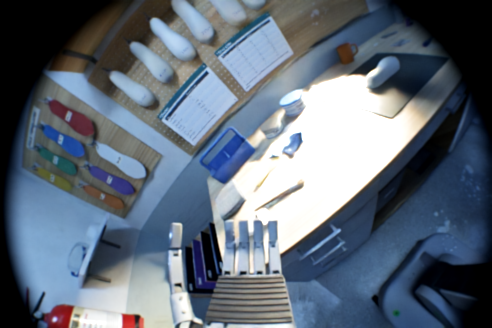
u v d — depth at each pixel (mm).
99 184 639
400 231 758
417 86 256
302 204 386
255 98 679
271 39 477
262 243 190
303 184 413
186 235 1176
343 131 396
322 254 584
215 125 695
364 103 377
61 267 399
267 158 581
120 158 591
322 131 454
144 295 687
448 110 237
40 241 357
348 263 911
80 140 464
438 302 234
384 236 821
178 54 408
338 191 333
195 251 1069
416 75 264
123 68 375
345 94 452
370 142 322
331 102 483
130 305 583
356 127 368
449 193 583
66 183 515
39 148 345
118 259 697
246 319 98
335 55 593
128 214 851
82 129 425
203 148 773
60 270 388
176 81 499
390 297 441
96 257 588
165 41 356
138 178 724
